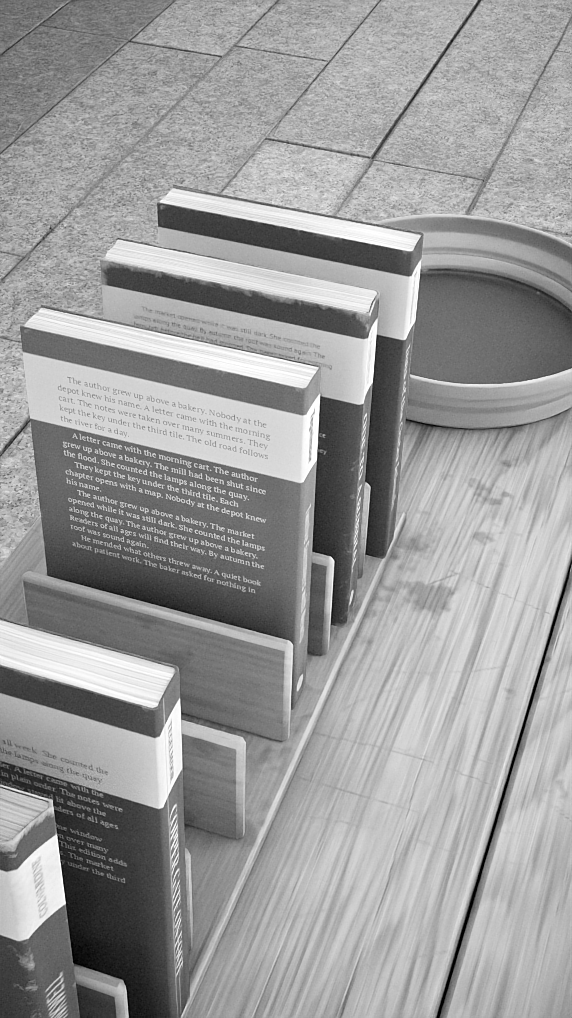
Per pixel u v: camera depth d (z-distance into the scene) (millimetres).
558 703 601
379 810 555
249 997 492
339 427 553
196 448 513
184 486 526
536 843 545
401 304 569
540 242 846
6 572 654
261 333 538
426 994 495
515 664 617
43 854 351
